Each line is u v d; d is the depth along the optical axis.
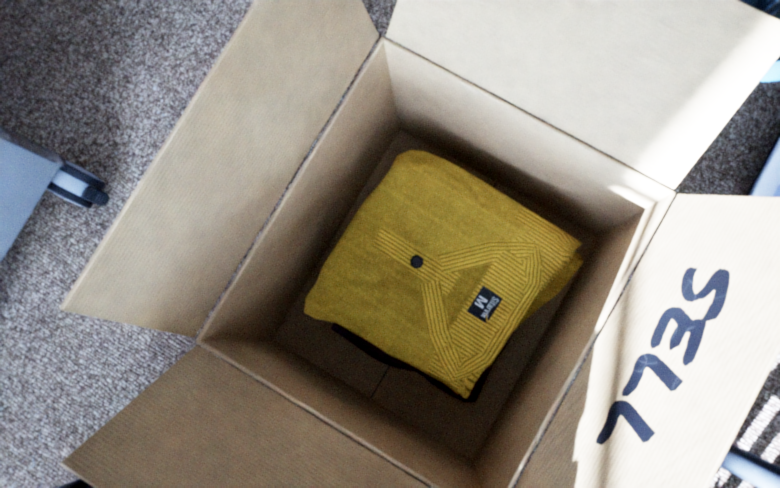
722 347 0.458
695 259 0.523
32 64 0.935
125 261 0.469
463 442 0.828
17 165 0.747
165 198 0.473
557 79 0.578
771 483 0.472
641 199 0.641
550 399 0.591
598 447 0.504
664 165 0.580
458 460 0.759
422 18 0.598
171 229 0.495
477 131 0.719
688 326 0.493
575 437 0.530
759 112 0.865
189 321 0.573
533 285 0.704
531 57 0.576
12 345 0.883
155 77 0.921
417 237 0.712
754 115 0.865
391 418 0.779
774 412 0.815
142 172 0.904
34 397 0.872
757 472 0.481
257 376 0.589
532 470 0.551
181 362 0.572
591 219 0.792
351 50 0.589
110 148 0.911
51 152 0.792
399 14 0.605
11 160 0.735
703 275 0.508
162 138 0.909
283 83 0.528
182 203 0.492
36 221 0.904
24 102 0.928
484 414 0.831
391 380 0.843
